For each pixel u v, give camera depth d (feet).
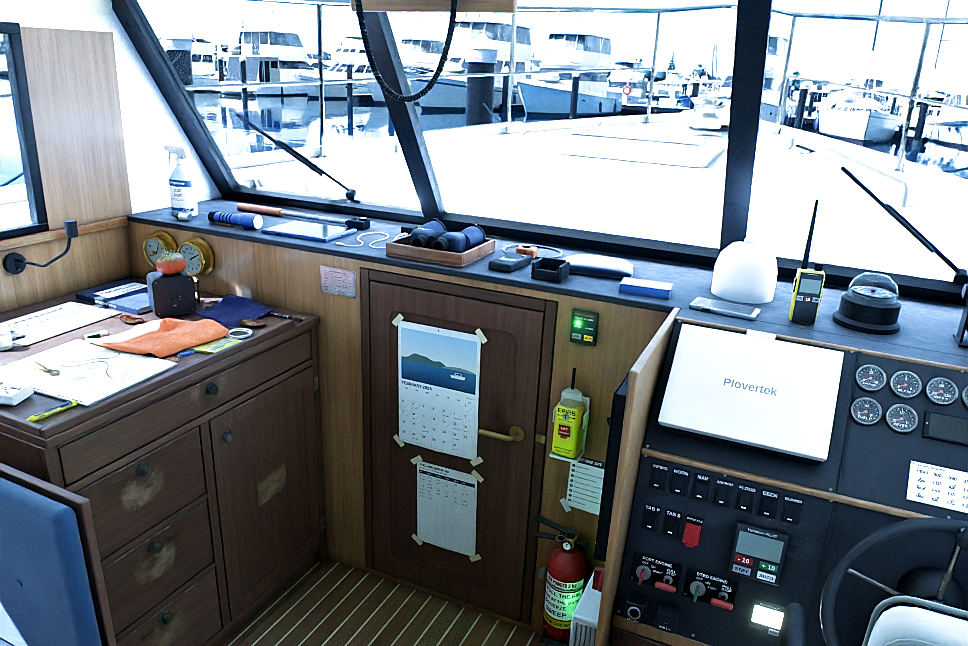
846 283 6.538
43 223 7.148
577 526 6.743
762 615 4.862
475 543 7.309
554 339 6.286
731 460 4.899
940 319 5.762
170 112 8.351
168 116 8.335
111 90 7.584
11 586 4.624
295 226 7.669
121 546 5.466
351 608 7.544
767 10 4.943
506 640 7.223
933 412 4.658
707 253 6.968
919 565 4.467
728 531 4.927
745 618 4.953
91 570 4.424
